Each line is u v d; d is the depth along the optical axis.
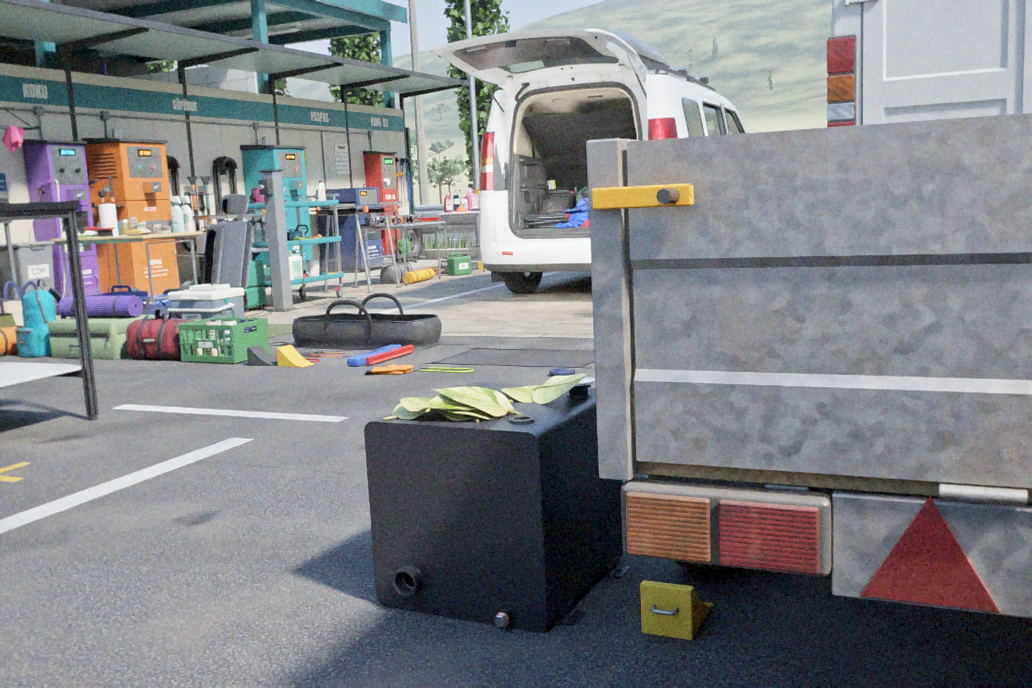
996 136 0.945
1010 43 4.981
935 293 0.997
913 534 1.043
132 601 2.154
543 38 6.536
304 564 2.327
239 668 1.814
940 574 1.038
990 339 0.982
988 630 1.820
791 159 1.026
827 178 1.014
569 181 8.387
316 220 12.435
